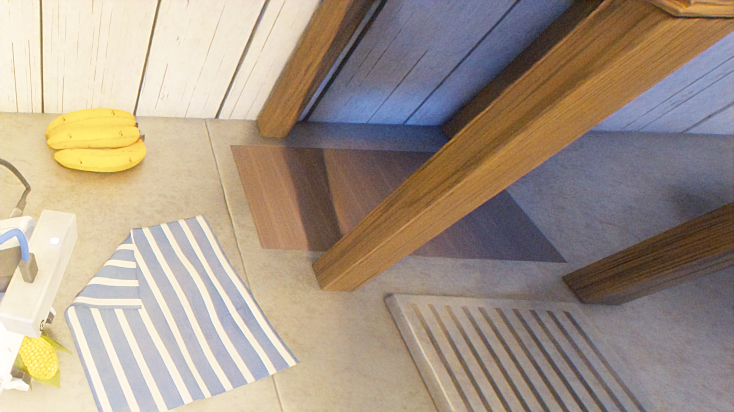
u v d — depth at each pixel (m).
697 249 0.367
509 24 0.506
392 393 0.392
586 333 0.409
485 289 0.459
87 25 0.543
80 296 0.453
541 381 0.381
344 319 0.439
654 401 0.385
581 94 0.238
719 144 0.602
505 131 0.275
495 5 0.488
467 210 0.330
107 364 0.411
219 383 0.398
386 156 0.593
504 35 0.518
